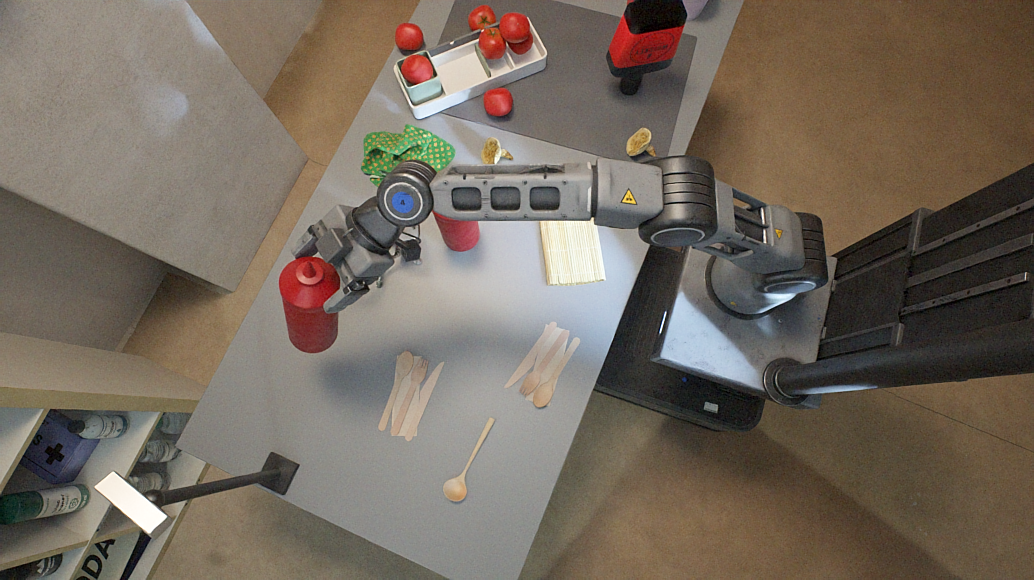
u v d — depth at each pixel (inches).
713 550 64.65
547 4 48.90
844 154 76.50
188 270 61.74
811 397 38.94
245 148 62.76
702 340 39.92
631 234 43.99
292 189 75.53
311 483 39.66
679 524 65.34
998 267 25.95
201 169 57.36
